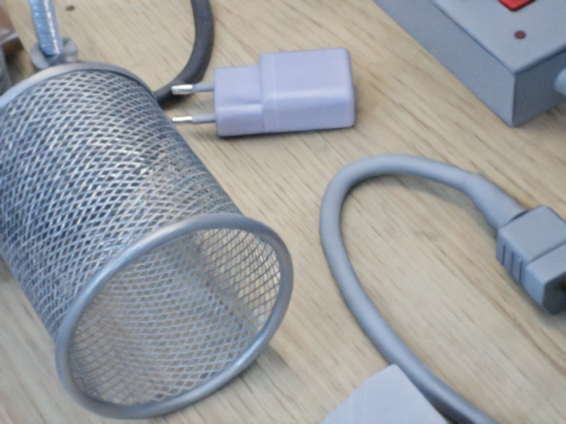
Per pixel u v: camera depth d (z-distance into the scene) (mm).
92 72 568
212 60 680
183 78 662
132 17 703
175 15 702
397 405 505
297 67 641
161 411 550
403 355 555
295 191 624
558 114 643
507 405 548
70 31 700
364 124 647
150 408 548
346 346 570
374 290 587
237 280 595
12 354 579
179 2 708
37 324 588
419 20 666
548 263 559
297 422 549
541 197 613
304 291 589
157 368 563
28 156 578
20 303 595
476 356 563
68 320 498
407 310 579
